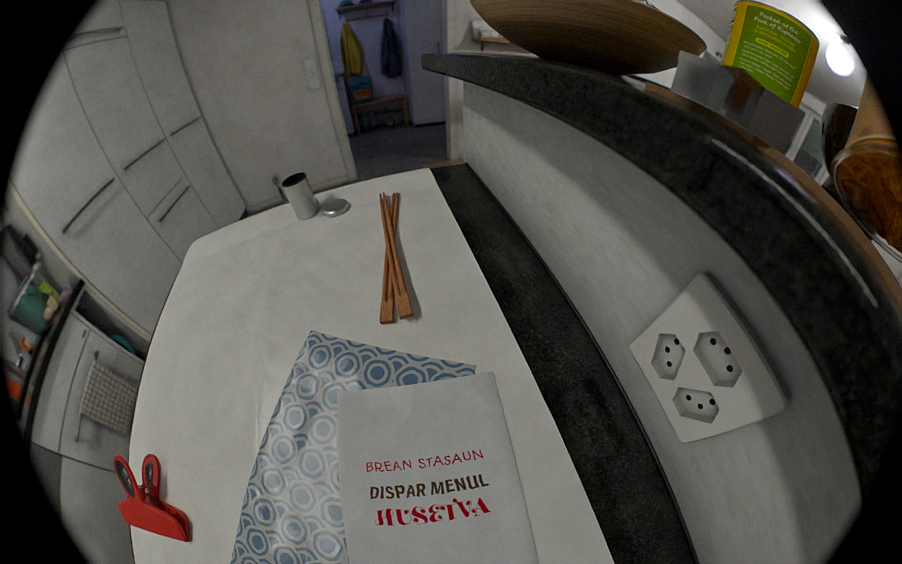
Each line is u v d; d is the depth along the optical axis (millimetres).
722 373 92
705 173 51
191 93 953
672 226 115
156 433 131
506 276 268
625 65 168
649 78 1976
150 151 702
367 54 2523
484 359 210
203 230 1284
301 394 185
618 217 157
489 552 114
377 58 2614
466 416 178
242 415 167
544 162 223
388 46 2464
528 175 259
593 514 125
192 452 133
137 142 582
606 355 204
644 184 126
